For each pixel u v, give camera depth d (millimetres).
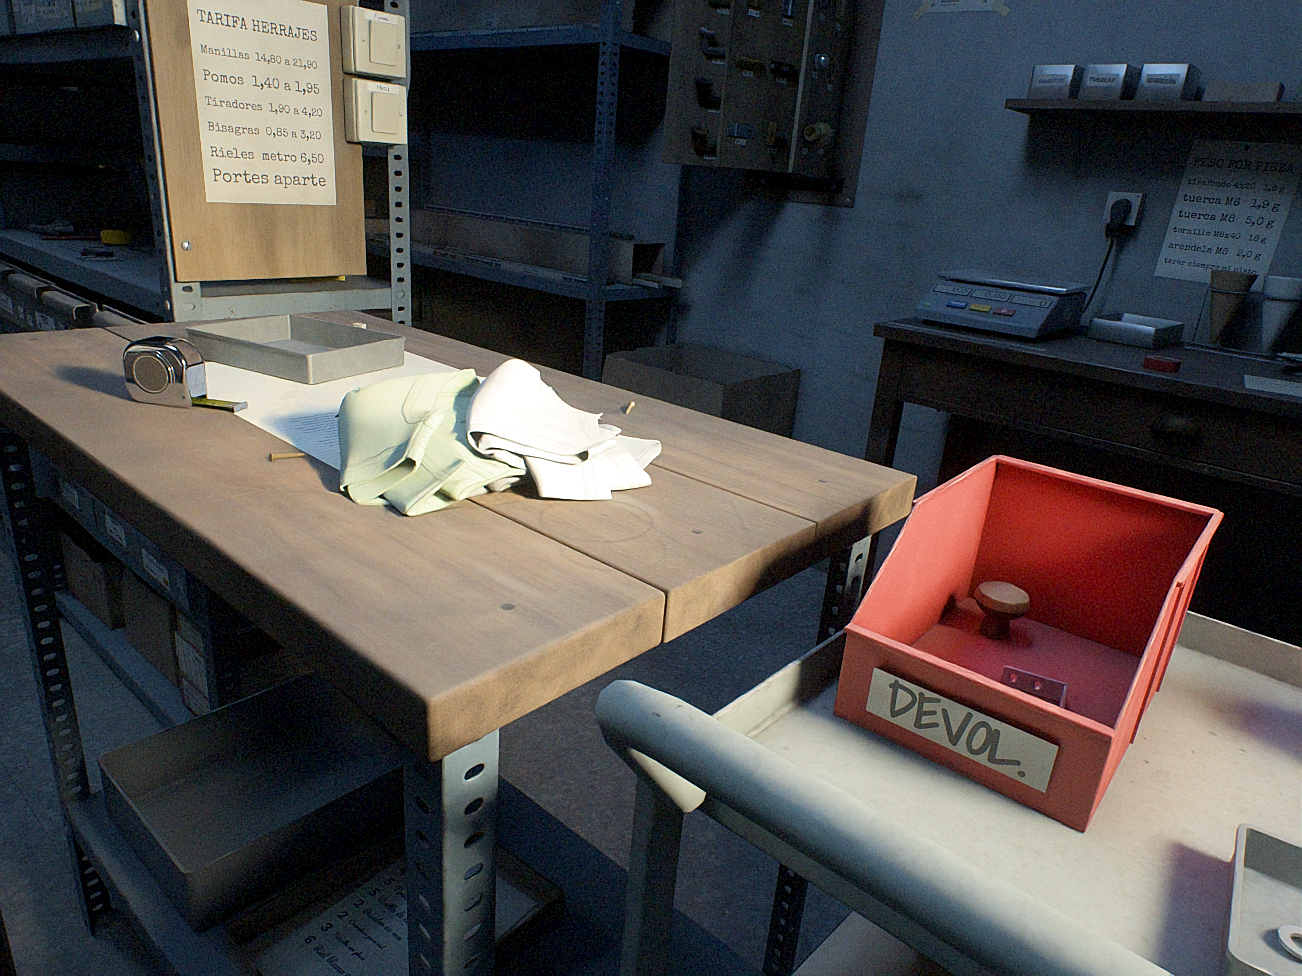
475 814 520
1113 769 492
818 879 411
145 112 1168
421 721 433
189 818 1252
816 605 2519
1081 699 577
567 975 1061
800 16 2294
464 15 2996
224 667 1469
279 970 1029
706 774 308
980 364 1749
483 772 515
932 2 2156
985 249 2199
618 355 2667
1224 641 642
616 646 528
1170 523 604
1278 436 1447
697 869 1530
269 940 1070
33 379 893
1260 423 1459
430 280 3769
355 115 1322
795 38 2307
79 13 1206
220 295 1295
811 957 647
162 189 1192
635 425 904
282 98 1263
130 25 1141
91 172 2144
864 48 2290
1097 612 648
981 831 454
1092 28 1944
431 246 3162
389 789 1246
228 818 1258
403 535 603
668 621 564
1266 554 1940
